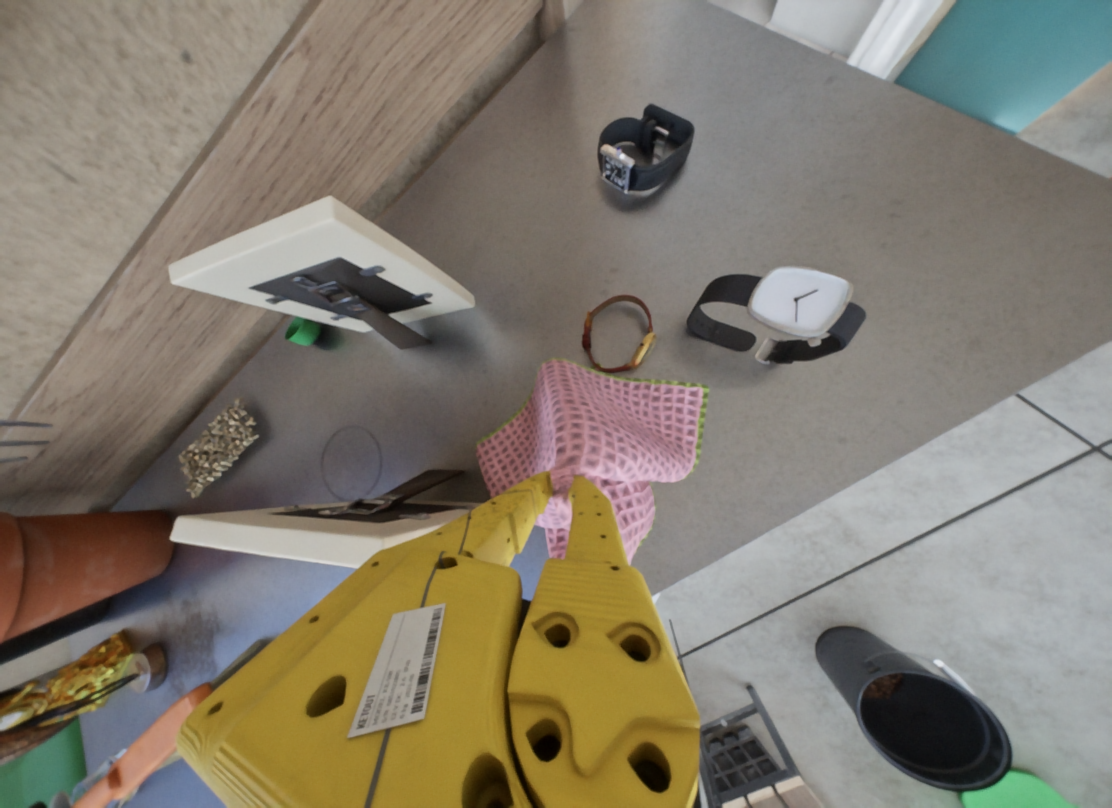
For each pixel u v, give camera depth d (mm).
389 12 233
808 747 806
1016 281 160
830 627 818
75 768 420
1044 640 695
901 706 728
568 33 271
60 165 221
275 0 217
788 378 188
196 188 250
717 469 195
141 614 385
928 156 178
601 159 231
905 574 782
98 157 228
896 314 175
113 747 373
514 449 230
